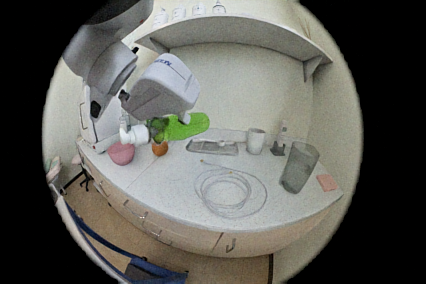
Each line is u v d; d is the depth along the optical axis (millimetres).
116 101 410
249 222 149
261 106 453
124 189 210
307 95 339
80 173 836
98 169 250
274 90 405
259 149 390
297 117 406
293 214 127
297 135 437
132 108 178
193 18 199
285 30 136
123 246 338
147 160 359
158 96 116
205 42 392
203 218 170
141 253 357
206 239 219
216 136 549
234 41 352
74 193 448
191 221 163
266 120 469
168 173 302
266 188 230
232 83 452
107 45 51
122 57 77
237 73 428
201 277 249
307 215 101
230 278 214
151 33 247
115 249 144
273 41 246
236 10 259
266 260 280
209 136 558
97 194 733
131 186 227
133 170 293
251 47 354
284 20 180
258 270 214
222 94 483
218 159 382
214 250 287
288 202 164
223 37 329
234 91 464
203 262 388
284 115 430
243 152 428
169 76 90
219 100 497
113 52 64
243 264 320
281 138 370
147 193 218
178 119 189
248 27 214
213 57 424
